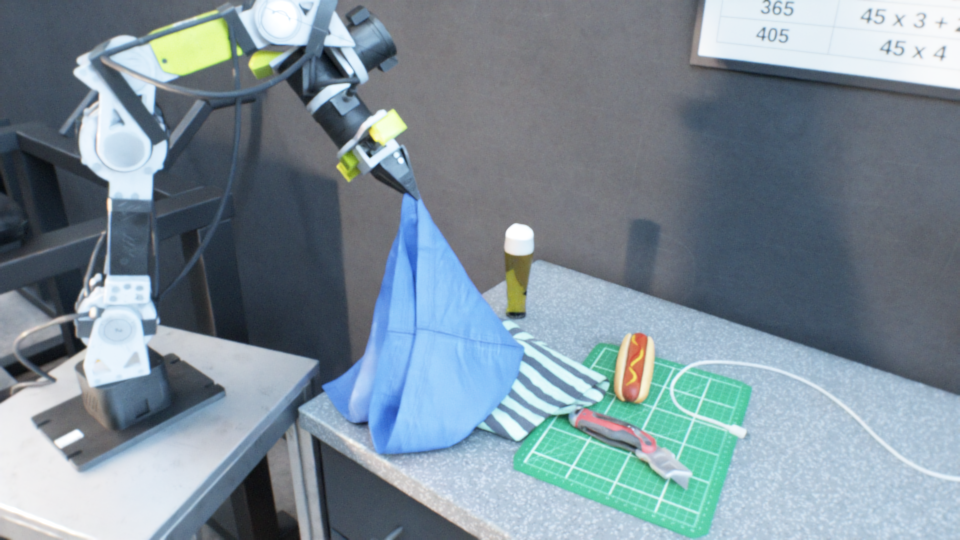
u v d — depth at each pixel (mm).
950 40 758
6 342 2557
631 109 1035
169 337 933
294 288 1781
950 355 872
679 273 1078
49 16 2152
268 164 1667
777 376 915
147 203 677
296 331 1847
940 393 883
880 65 810
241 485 1539
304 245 1687
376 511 851
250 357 894
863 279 909
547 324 1030
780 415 838
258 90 601
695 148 993
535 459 757
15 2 2282
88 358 704
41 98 2407
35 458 708
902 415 840
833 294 940
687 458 762
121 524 632
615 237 1128
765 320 1015
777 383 900
